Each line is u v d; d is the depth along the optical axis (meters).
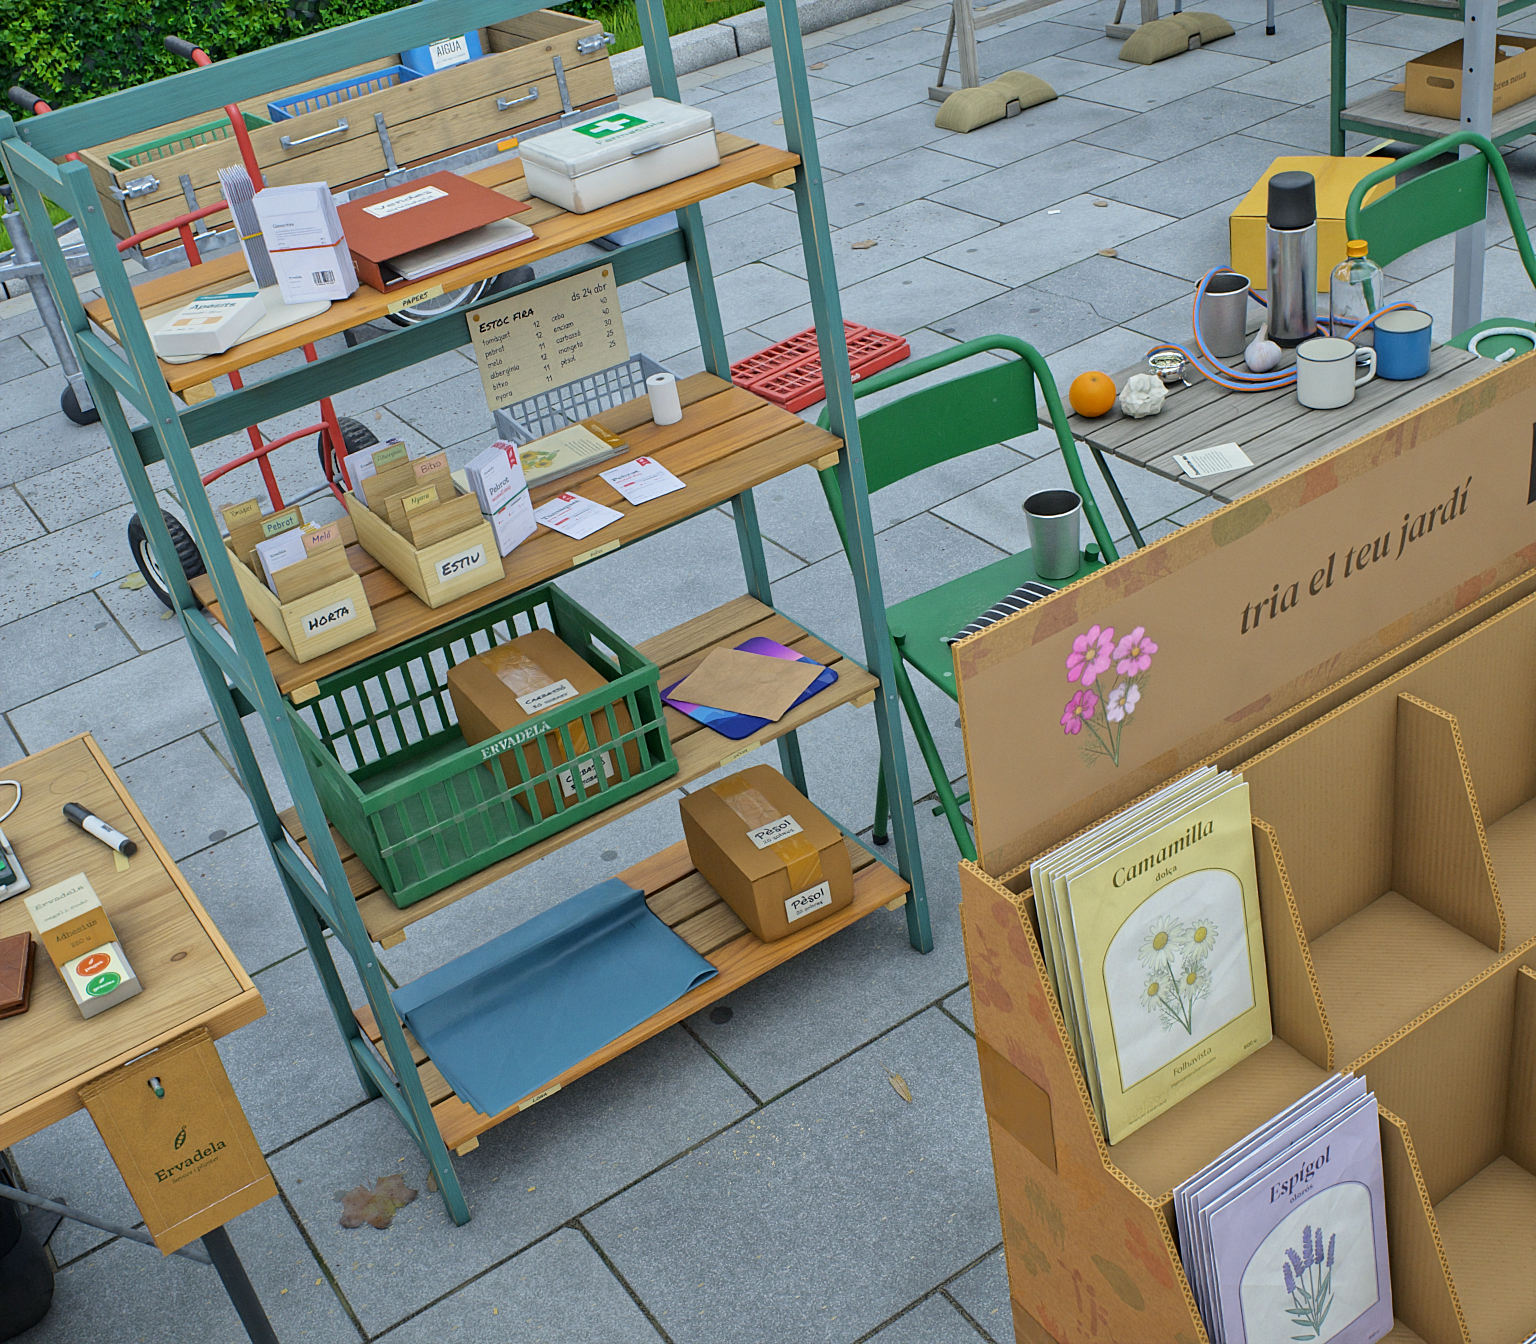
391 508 2.086
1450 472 0.795
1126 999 0.732
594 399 4.431
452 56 5.550
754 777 2.738
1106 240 5.033
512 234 1.972
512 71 4.995
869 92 6.590
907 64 6.820
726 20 7.321
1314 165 4.716
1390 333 2.706
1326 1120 0.737
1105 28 6.699
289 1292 2.396
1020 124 6.007
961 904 0.747
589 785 2.316
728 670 2.539
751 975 2.562
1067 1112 0.743
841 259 5.229
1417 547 0.803
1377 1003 0.800
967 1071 2.534
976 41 6.938
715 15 7.427
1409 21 6.294
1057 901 0.701
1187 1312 0.727
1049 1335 0.859
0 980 1.801
